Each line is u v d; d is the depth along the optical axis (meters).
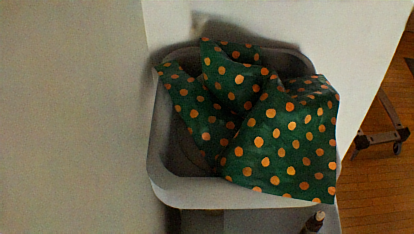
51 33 0.280
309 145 0.555
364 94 0.887
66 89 0.323
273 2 0.671
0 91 0.201
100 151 0.435
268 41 0.754
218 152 0.589
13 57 0.216
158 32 0.734
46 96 0.277
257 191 0.518
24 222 0.227
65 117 0.322
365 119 2.249
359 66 0.805
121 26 0.528
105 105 0.459
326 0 0.659
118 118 0.527
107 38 0.457
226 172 0.522
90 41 0.388
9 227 0.203
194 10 0.689
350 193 1.880
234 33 0.738
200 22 0.714
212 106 0.623
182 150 0.620
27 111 0.243
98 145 0.427
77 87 0.353
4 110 0.207
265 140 0.516
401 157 2.034
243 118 0.590
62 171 0.311
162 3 0.673
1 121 0.203
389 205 1.811
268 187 0.510
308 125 0.557
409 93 2.429
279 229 0.761
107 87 0.467
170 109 0.654
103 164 0.447
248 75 0.572
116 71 0.511
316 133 0.570
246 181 0.510
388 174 1.953
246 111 0.579
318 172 0.528
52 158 0.289
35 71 0.254
